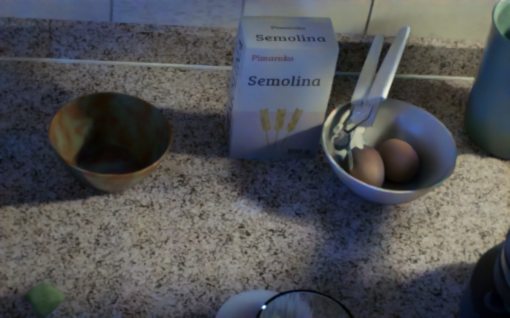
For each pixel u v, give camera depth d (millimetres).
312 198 1328
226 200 1311
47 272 1211
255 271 1244
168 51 1443
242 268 1245
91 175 1241
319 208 1319
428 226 1319
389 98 1376
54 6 1402
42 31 1409
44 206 1274
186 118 1396
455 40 1477
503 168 1399
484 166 1397
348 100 1452
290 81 1285
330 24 1289
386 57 1377
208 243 1264
